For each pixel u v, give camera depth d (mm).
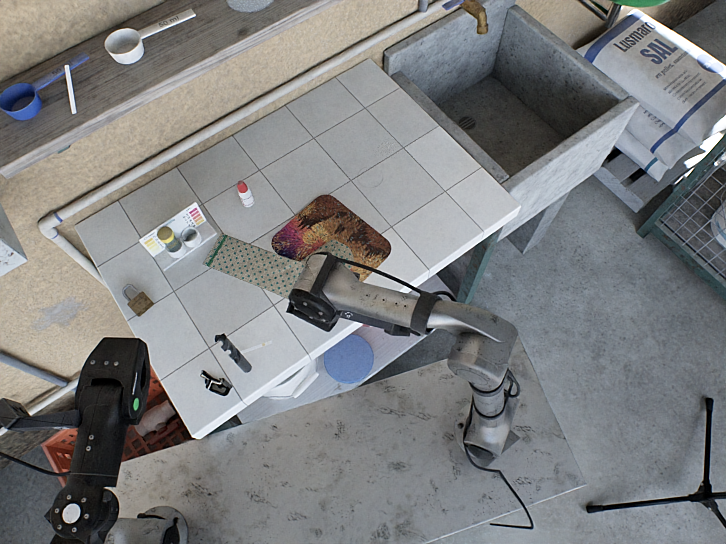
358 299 655
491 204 1158
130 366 773
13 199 1022
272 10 892
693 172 1682
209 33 873
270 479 997
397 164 1210
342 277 679
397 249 1118
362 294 654
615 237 2098
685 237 1967
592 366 1882
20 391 1514
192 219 1117
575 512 1683
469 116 1667
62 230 1160
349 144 1238
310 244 1125
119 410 748
